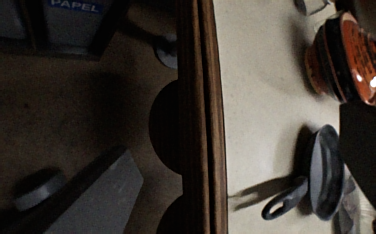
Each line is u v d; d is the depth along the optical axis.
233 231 0.274
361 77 0.342
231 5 0.337
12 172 0.683
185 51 0.309
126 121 0.976
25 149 0.721
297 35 0.461
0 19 0.580
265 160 0.326
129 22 1.045
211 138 0.276
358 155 0.052
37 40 0.716
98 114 0.910
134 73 1.028
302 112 0.414
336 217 0.476
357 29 0.355
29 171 0.717
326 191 0.430
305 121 0.417
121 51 1.005
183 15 0.318
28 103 0.749
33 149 0.739
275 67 0.378
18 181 0.690
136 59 1.043
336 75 0.354
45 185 0.593
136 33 1.060
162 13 1.163
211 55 0.293
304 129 0.411
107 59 0.962
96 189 0.062
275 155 0.343
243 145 0.303
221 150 0.280
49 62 0.812
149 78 1.069
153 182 1.004
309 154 0.355
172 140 0.583
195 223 0.273
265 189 0.319
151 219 0.968
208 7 0.306
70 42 0.806
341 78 0.351
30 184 0.712
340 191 0.419
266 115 0.341
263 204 0.313
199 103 0.280
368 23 0.783
